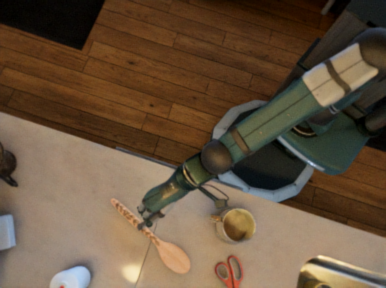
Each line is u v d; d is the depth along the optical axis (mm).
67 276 758
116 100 1925
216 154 663
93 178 953
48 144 969
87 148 973
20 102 1889
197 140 1896
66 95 1915
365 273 1011
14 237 901
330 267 1162
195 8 2104
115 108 1913
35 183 940
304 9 2149
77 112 1894
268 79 2014
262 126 630
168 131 1898
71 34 2006
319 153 1027
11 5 2027
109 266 899
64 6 2046
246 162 1617
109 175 958
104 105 1913
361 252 947
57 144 971
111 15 2057
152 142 1877
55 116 1881
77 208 930
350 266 975
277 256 930
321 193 1863
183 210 946
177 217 940
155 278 898
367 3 774
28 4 2036
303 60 1028
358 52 584
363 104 988
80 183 947
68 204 932
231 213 950
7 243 867
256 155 1629
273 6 2141
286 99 612
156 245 908
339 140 1041
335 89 578
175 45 2033
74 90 1925
